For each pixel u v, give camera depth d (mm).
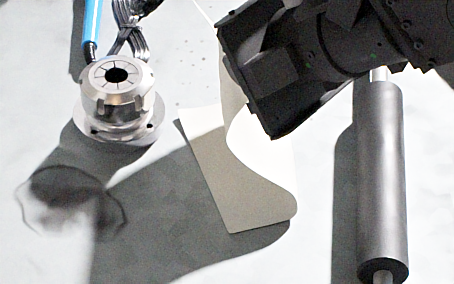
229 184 884
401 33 660
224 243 846
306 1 682
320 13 696
